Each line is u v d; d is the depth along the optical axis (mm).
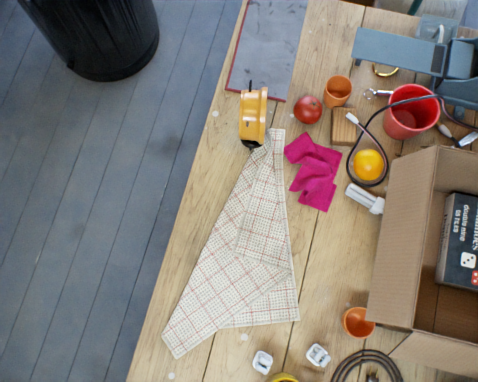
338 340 933
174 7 2119
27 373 1718
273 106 1069
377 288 821
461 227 936
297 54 1103
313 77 1087
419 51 1012
